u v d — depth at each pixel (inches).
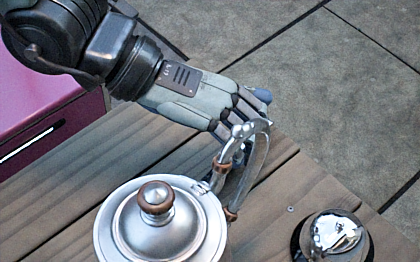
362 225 24.54
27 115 37.45
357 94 70.83
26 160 39.56
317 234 24.19
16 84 38.90
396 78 72.36
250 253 25.41
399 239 25.76
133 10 26.40
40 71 23.51
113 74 23.43
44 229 25.94
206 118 23.68
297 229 25.75
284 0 80.05
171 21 77.66
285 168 27.85
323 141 66.98
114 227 18.84
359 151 66.22
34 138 38.77
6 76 39.29
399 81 72.09
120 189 20.03
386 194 63.18
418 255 25.32
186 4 79.48
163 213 17.51
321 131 67.76
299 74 72.56
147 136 28.81
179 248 18.15
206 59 73.91
